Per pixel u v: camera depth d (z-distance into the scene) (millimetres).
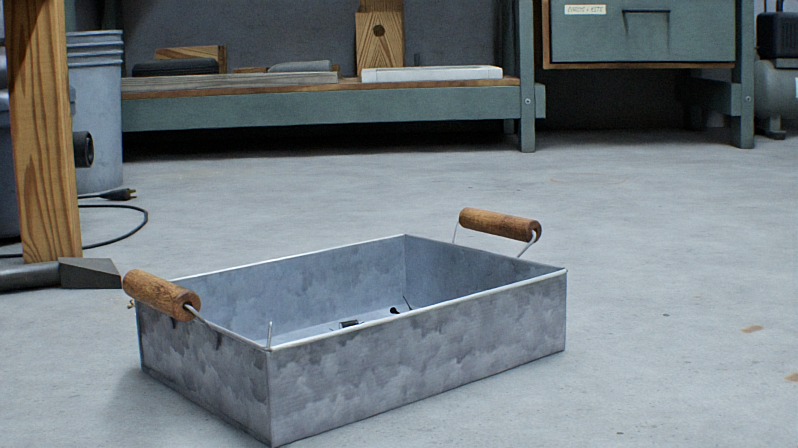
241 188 2118
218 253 1479
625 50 2492
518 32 2531
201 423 817
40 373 947
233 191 2080
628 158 2415
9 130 1543
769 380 860
